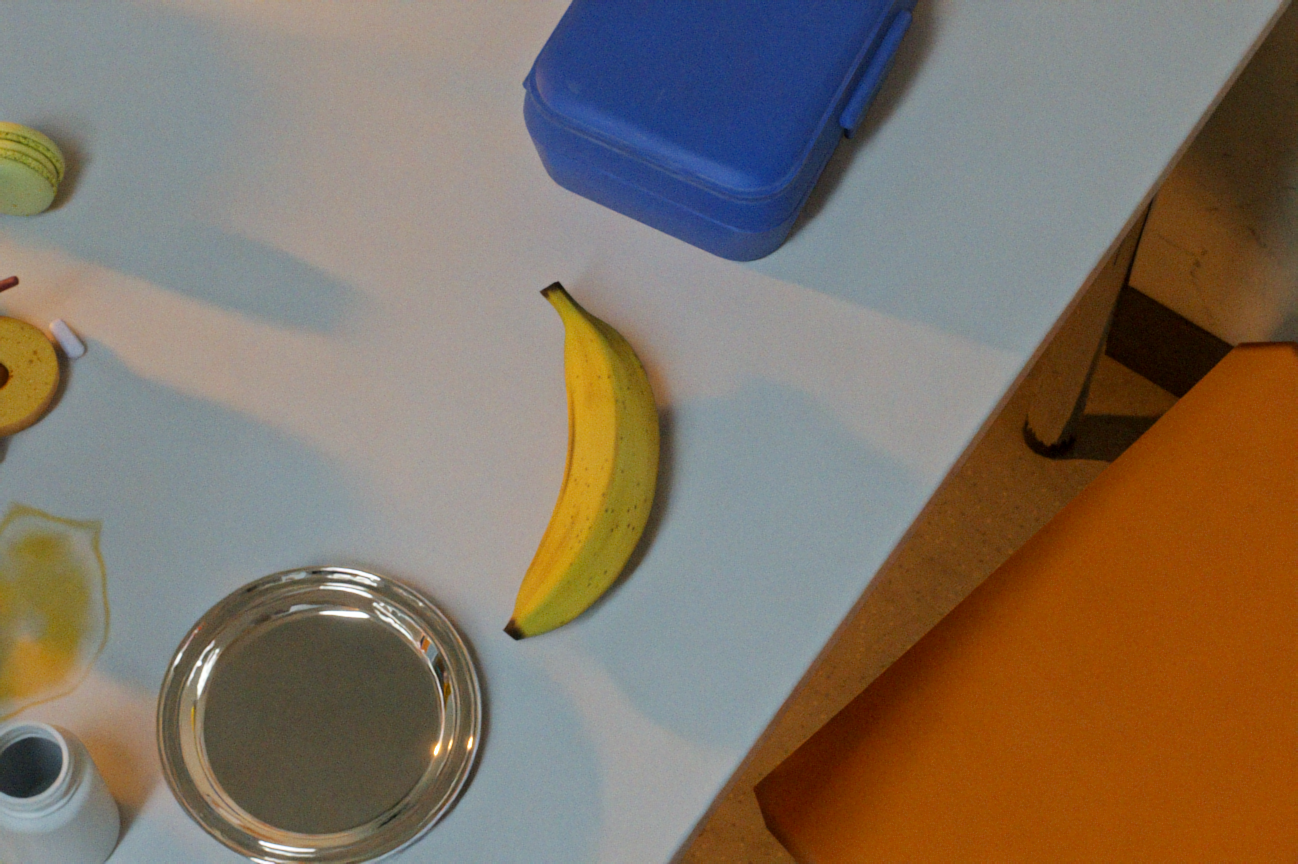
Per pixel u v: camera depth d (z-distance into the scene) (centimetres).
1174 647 147.0
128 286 124.1
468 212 126.2
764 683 116.0
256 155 127.4
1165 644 147.0
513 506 119.5
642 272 124.9
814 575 118.3
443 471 120.2
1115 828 142.5
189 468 120.0
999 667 146.0
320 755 113.9
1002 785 143.1
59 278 124.2
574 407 118.5
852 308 124.3
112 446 120.5
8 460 120.0
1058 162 128.0
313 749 114.0
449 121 128.4
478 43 130.4
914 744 143.8
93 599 117.1
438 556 118.4
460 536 118.8
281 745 114.1
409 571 118.0
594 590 115.2
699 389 122.2
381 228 125.7
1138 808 143.0
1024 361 123.3
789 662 116.4
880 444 121.2
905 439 121.3
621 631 116.9
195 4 131.2
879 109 129.1
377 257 125.0
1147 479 151.1
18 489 119.4
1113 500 150.9
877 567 118.6
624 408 117.5
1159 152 128.3
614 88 120.5
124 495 119.4
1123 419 203.8
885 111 129.1
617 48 121.5
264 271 124.6
